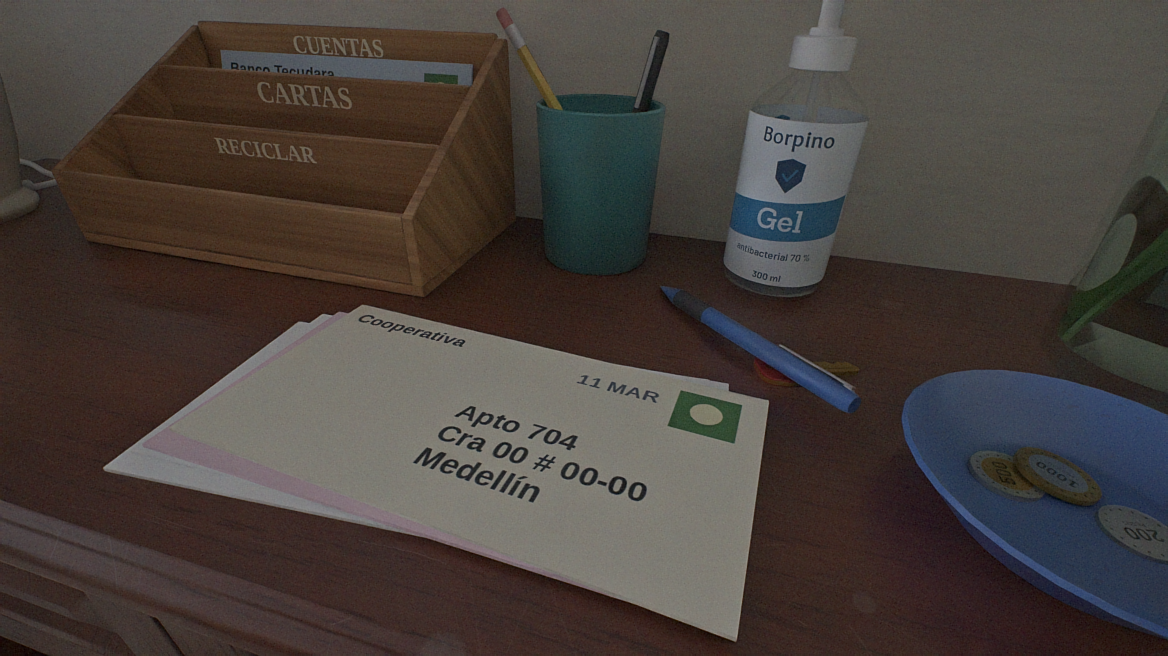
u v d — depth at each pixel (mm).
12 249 361
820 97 351
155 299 307
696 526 174
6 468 196
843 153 275
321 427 209
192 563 165
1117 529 177
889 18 320
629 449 203
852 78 340
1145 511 186
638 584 156
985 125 334
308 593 158
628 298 322
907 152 353
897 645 149
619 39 366
